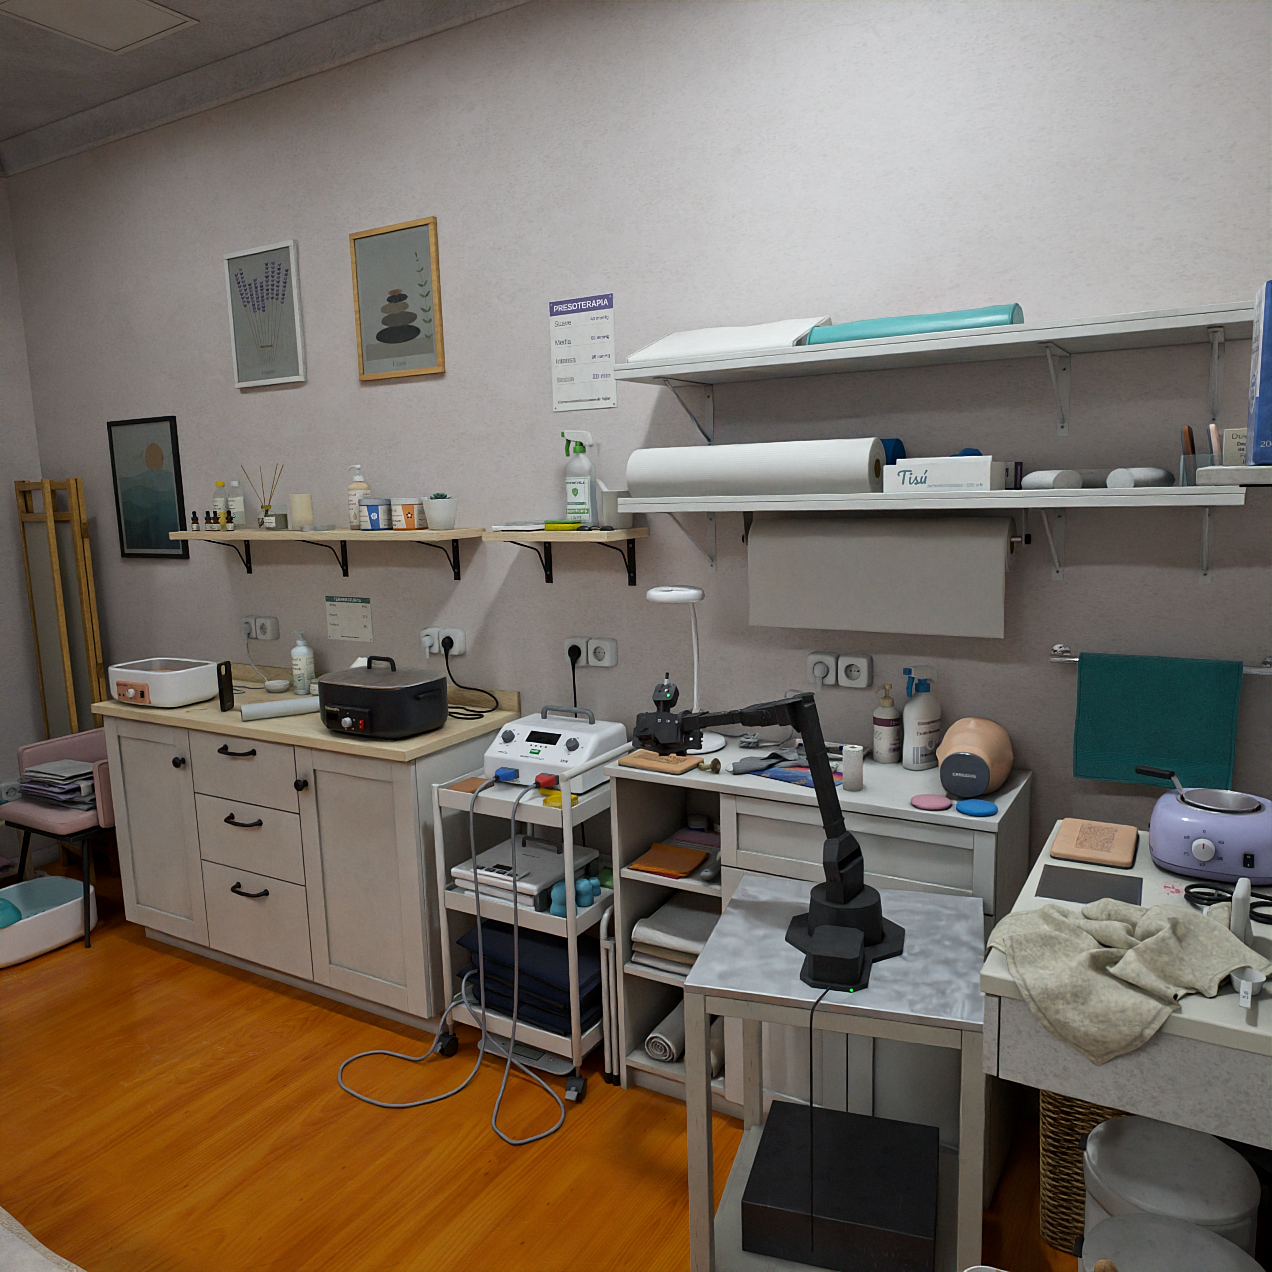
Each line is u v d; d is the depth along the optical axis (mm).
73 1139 2415
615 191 2610
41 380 4052
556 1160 2287
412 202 2955
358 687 2707
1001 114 2120
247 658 3643
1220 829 1491
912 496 2035
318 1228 2099
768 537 2368
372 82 2967
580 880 2582
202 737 3083
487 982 2675
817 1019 1603
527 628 2966
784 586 2362
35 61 3142
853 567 2270
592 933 3007
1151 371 2047
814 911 1784
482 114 2786
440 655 3158
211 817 3118
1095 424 2114
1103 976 1233
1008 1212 2083
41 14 2831
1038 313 2139
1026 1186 2157
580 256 2691
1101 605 2158
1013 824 2108
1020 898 1477
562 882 2526
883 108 2240
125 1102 2556
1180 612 2083
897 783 2204
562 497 2834
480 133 2798
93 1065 2727
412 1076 2630
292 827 2925
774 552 2363
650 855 2506
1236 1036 1125
